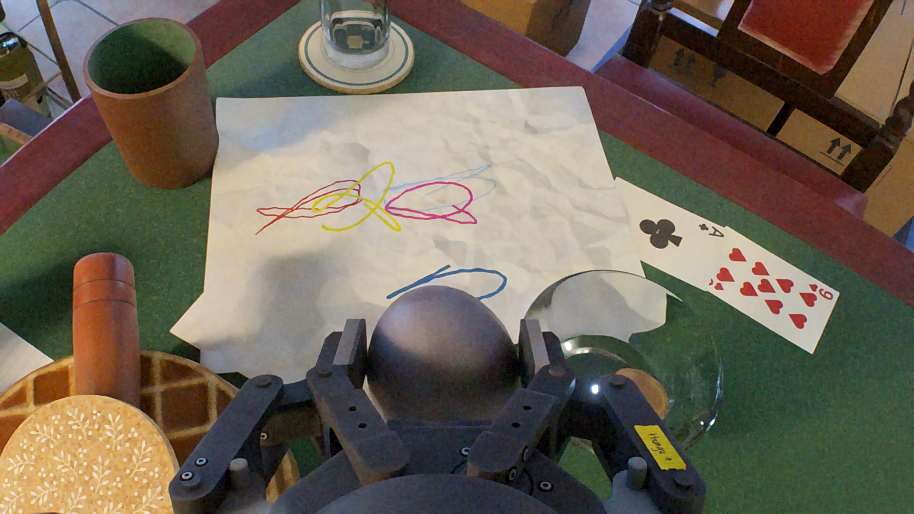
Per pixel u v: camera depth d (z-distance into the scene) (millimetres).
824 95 876
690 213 493
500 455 173
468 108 523
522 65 555
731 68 929
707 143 532
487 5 1293
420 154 493
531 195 485
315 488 173
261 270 427
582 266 457
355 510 134
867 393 432
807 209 508
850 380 435
